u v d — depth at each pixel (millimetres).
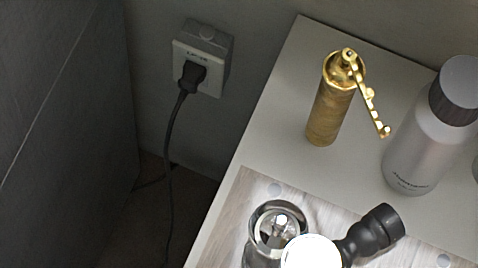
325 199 1094
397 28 1117
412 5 1061
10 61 913
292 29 1165
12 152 1030
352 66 928
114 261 1805
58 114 1145
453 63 894
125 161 1651
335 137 1104
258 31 1265
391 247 1076
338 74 949
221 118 1582
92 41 1162
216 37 1301
